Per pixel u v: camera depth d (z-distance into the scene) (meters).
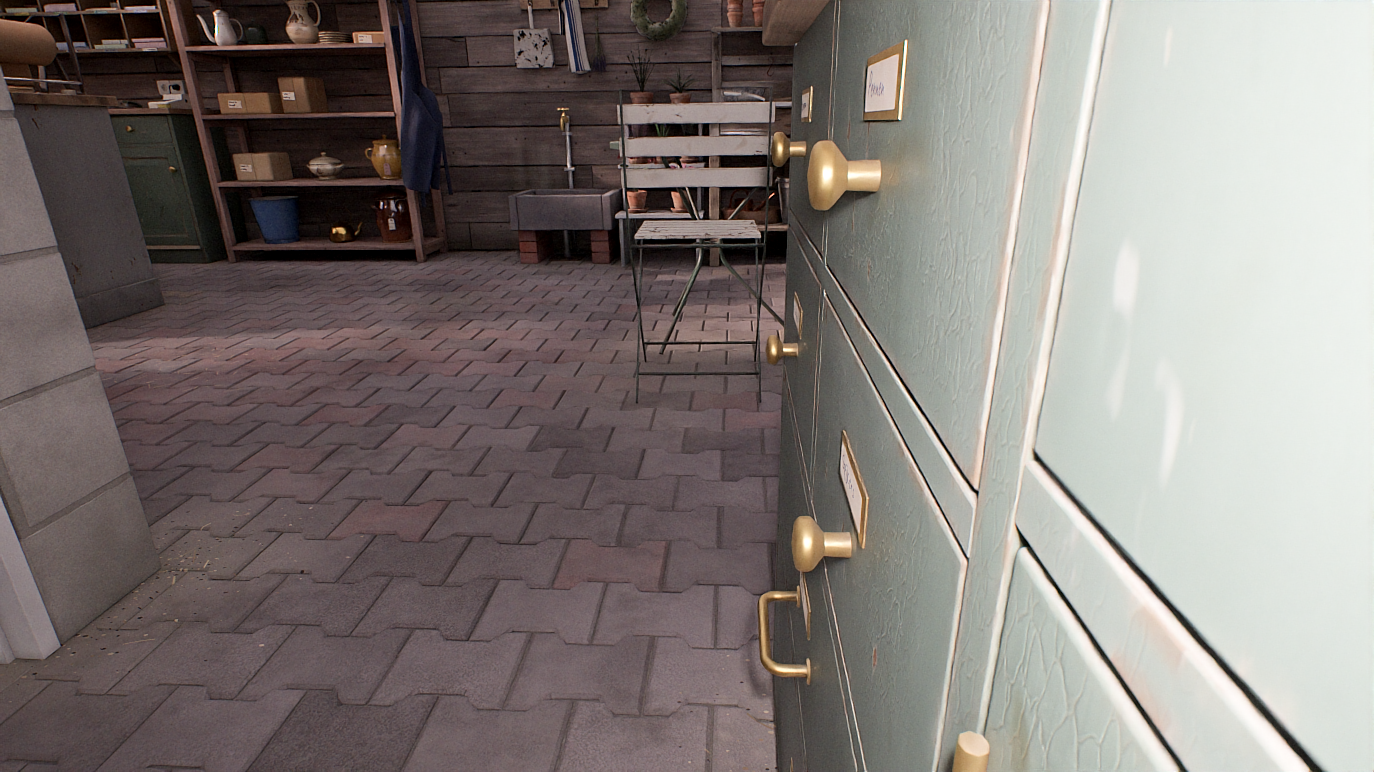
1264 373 0.073
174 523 1.492
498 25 4.220
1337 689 0.064
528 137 4.434
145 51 4.147
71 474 1.154
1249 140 0.076
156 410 2.098
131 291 3.186
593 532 1.437
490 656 1.106
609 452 1.799
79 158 2.942
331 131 4.496
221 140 4.511
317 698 1.028
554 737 0.957
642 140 1.850
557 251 4.670
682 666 1.080
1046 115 0.125
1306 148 0.068
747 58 4.180
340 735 0.965
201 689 1.047
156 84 4.459
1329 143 0.065
